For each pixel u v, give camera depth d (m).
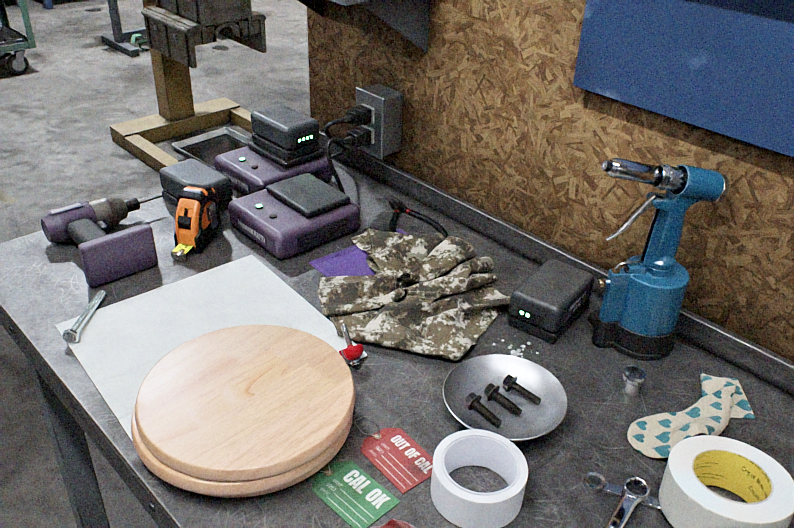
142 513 1.867
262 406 0.840
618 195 1.078
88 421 0.916
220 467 0.763
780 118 0.855
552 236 1.198
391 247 1.192
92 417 0.896
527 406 0.915
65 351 0.997
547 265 1.097
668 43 0.922
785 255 0.927
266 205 1.251
